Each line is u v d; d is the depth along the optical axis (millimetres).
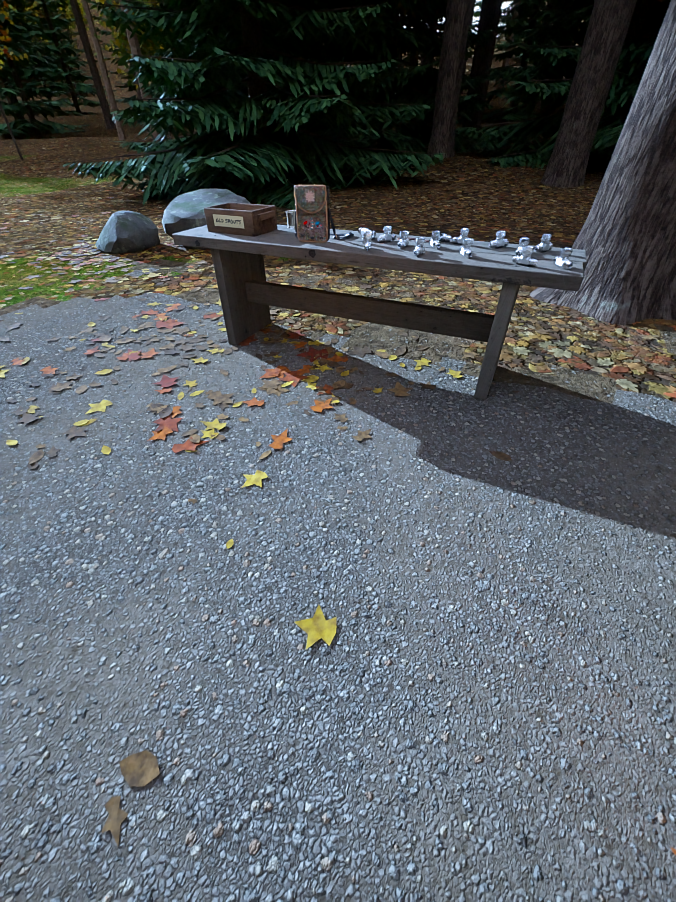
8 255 3165
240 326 1775
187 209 3121
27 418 1340
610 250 1913
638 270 1873
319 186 1289
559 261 1109
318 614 783
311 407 1368
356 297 1535
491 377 1341
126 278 2631
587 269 2015
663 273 1881
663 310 1957
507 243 1304
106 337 1868
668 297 1935
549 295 2171
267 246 1403
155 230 3342
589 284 2019
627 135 1751
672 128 1609
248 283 1712
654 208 1754
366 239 1282
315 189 1295
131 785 582
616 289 1933
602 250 1937
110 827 547
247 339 1828
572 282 1064
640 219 1799
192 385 1504
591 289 2016
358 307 1548
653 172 1702
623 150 1776
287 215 1587
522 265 1139
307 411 1351
